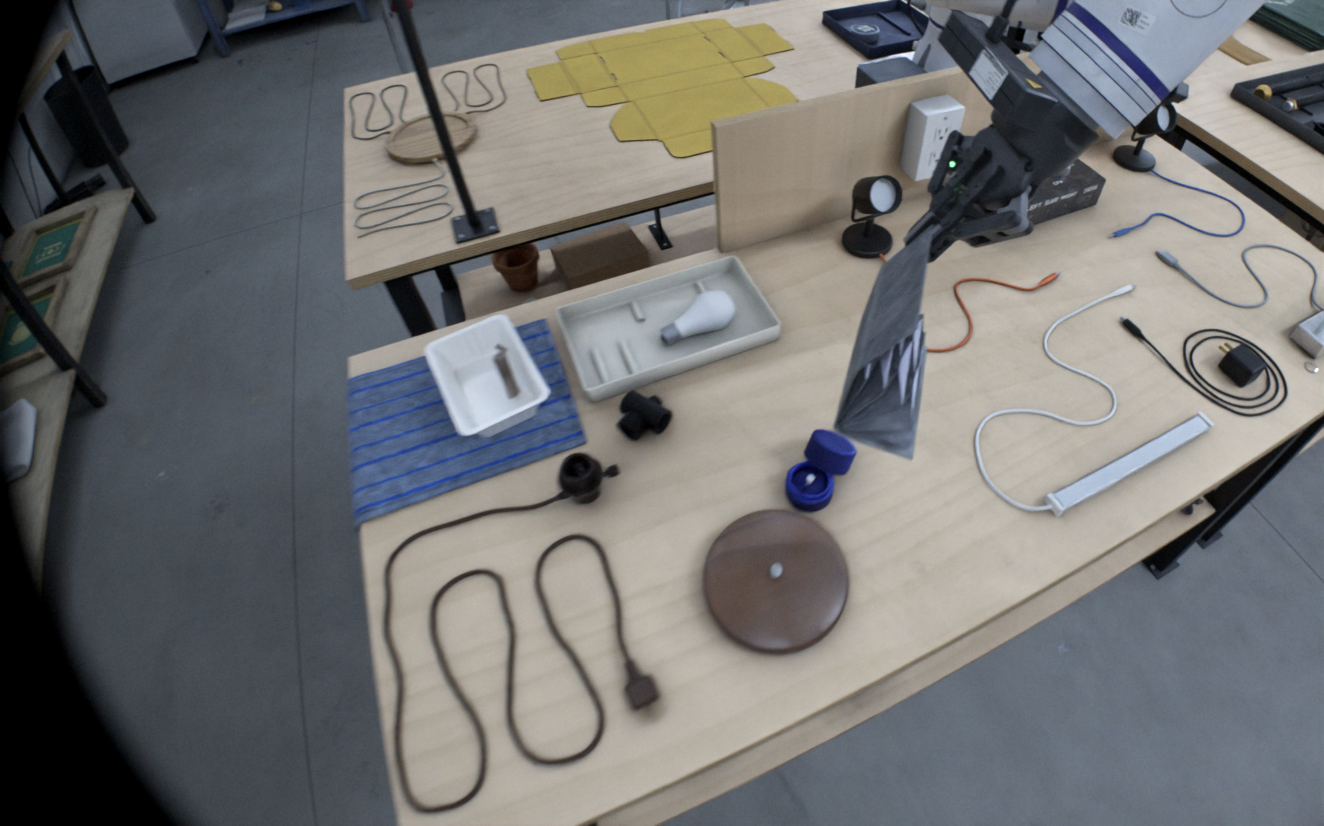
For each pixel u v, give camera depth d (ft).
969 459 2.615
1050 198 3.519
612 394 2.783
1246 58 5.585
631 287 3.130
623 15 12.477
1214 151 4.310
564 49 5.062
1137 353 3.006
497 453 2.589
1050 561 2.325
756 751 3.465
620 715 1.970
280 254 7.692
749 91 4.614
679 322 2.945
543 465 2.572
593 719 1.959
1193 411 2.780
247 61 11.498
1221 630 4.808
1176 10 1.390
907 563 2.322
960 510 2.464
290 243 7.833
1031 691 4.556
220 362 6.512
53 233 7.107
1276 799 3.943
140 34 10.599
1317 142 4.051
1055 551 2.351
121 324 6.859
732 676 2.058
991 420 2.745
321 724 4.268
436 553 2.312
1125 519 2.435
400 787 1.793
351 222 3.602
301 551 5.157
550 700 1.992
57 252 6.850
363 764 4.116
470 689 2.003
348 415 2.706
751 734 1.942
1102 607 4.969
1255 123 4.274
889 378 1.803
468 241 3.491
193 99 10.548
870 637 2.146
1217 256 3.494
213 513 5.340
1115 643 4.775
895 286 1.841
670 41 5.162
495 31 12.022
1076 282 3.329
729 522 2.421
